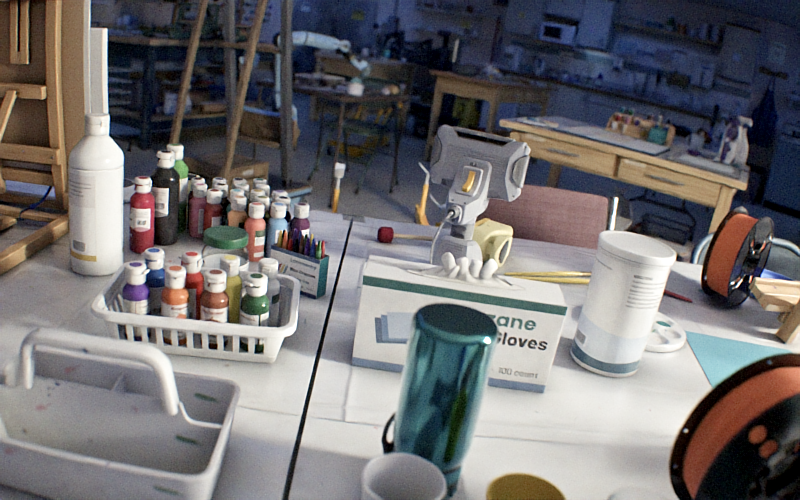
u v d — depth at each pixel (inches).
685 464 20.97
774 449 18.63
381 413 26.85
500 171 40.34
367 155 222.92
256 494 20.68
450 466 20.79
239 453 22.62
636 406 30.40
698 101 292.42
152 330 29.66
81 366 21.73
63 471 17.00
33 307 29.55
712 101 288.74
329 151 214.82
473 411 20.24
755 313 46.32
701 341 39.31
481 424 27.17
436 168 42.08
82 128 39.57
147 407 19.32
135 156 175.21
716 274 45.24
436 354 19.14
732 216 45.61
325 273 36.94
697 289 49.62
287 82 128.14
